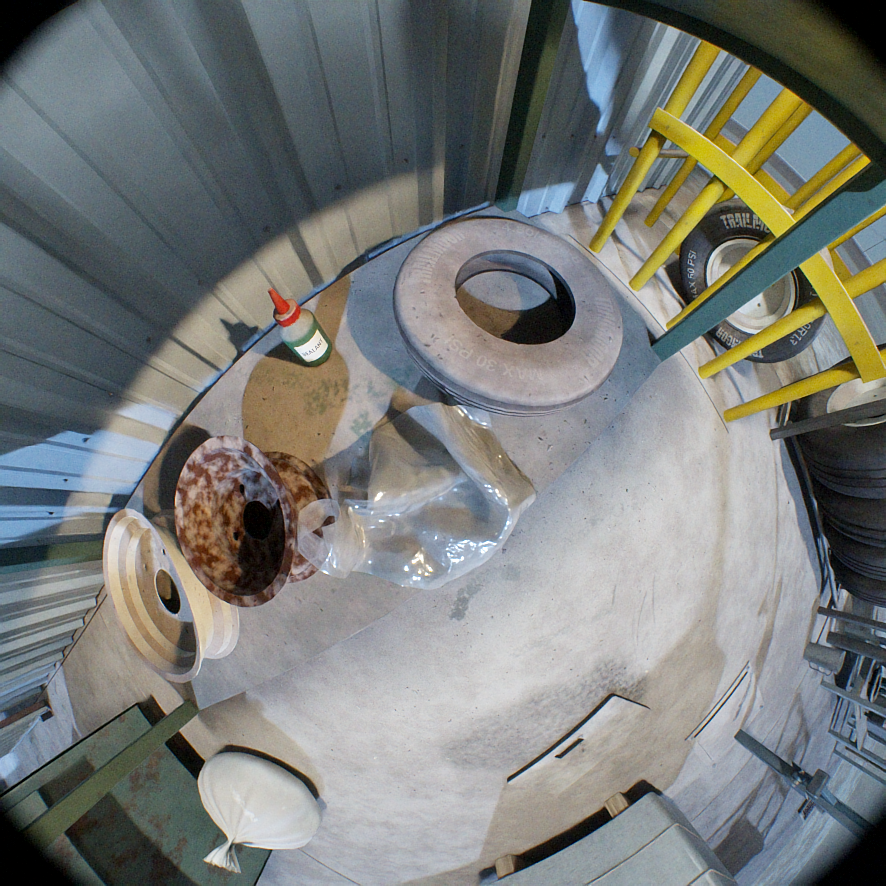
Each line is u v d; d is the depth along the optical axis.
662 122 0.259
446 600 0.625
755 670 0.514
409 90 0.235
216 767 0.322
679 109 0.209
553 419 0.479
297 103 0.176
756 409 0.561
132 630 0.264
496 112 0.344
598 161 0.638
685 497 0.677
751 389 0.766
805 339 0.372
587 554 0.649
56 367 0.162
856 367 0.193
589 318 0.421
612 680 0.569
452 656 0.595
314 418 0.470
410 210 0.551
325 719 0.529
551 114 0.379
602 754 0.473
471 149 0.439
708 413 0.731
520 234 0.447
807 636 0.514
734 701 0.473
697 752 0.432
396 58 0.168
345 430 0.468
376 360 0.491
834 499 0.415
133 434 0.391
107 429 0.310
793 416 0.762
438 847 0.365
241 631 0.390
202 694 0.336
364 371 0.487
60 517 0.268
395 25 0.116
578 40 0.173
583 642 0.601
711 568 0.632
